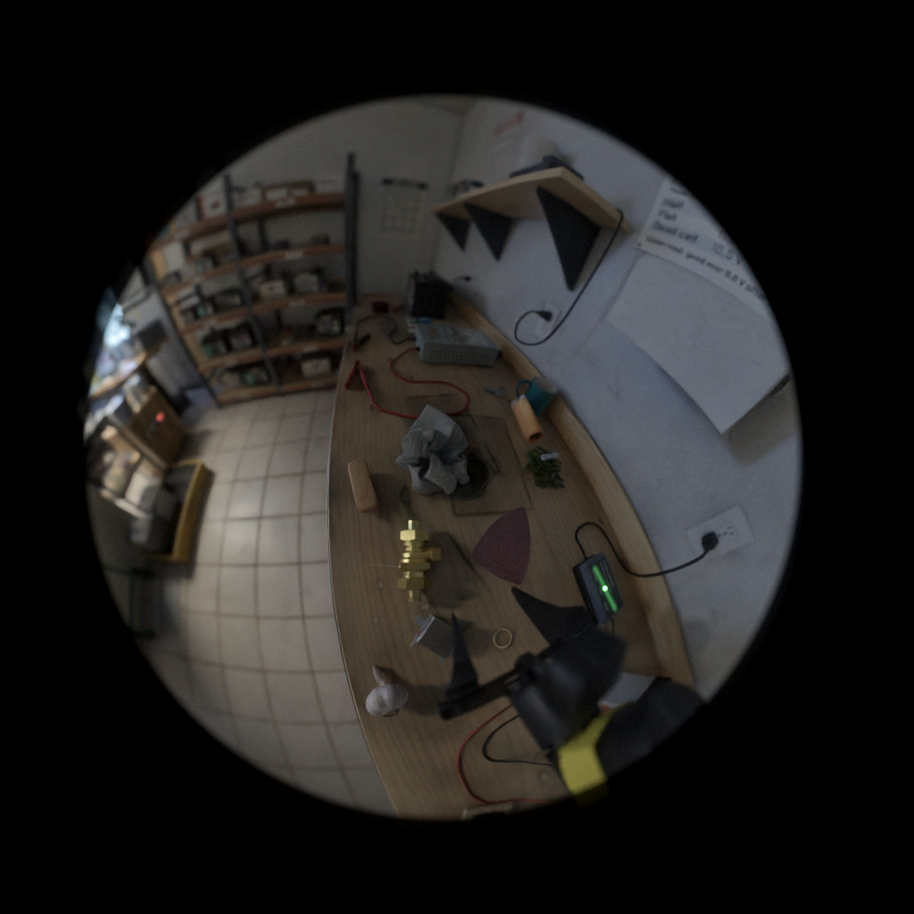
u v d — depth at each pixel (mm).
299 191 483
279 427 1408
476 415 521
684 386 168
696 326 128
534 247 470
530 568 321
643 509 333
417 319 850
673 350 171
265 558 882
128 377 471
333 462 370
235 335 1052
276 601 773
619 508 378
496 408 555
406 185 800
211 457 1103
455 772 103
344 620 227
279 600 782
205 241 516
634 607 285
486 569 309
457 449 423
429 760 116
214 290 862
